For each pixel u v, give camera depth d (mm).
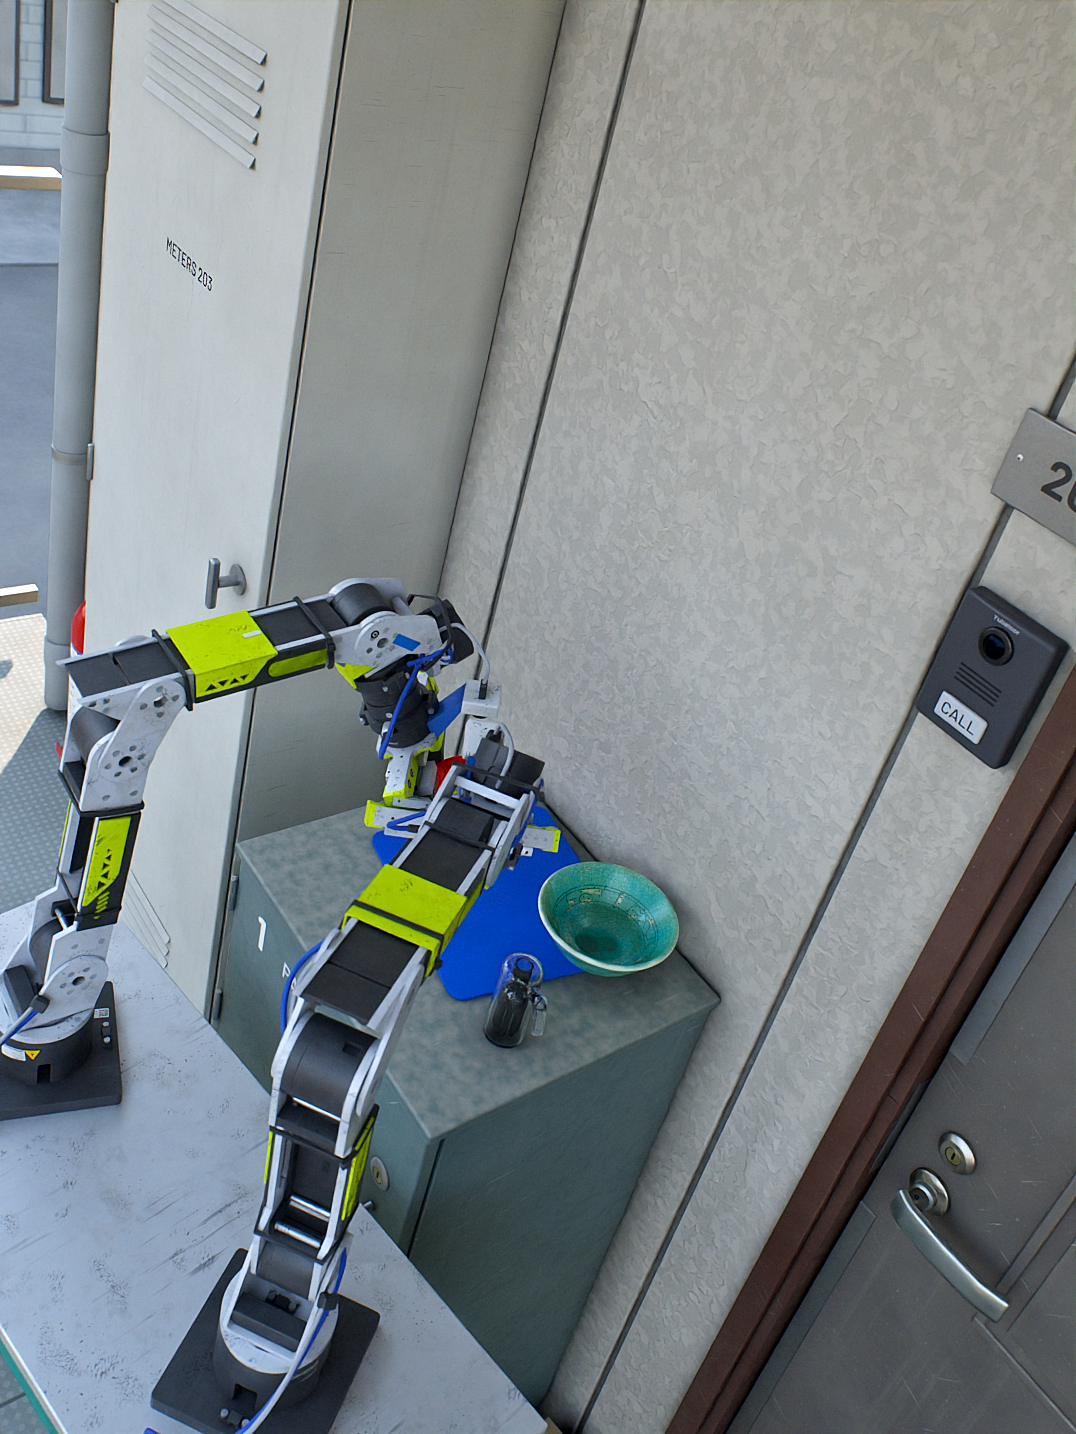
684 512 1415
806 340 1246
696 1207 1595
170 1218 1204
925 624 1191
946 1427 1363
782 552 1313
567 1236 1622
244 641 1153
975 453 1122
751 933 1439
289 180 1412
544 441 1587
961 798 1191
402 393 1597
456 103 1420
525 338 1584
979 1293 1221
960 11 1067
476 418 1691
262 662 1142
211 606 1667
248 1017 1580
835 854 1323
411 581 1786
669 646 1469
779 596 1326
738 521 1354
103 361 1931
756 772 1393
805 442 1267
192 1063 1344
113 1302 1131
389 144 1399
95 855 1158
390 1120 1321
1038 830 1128
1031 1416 1273
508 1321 1664
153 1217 1201
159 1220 1200
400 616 1212
